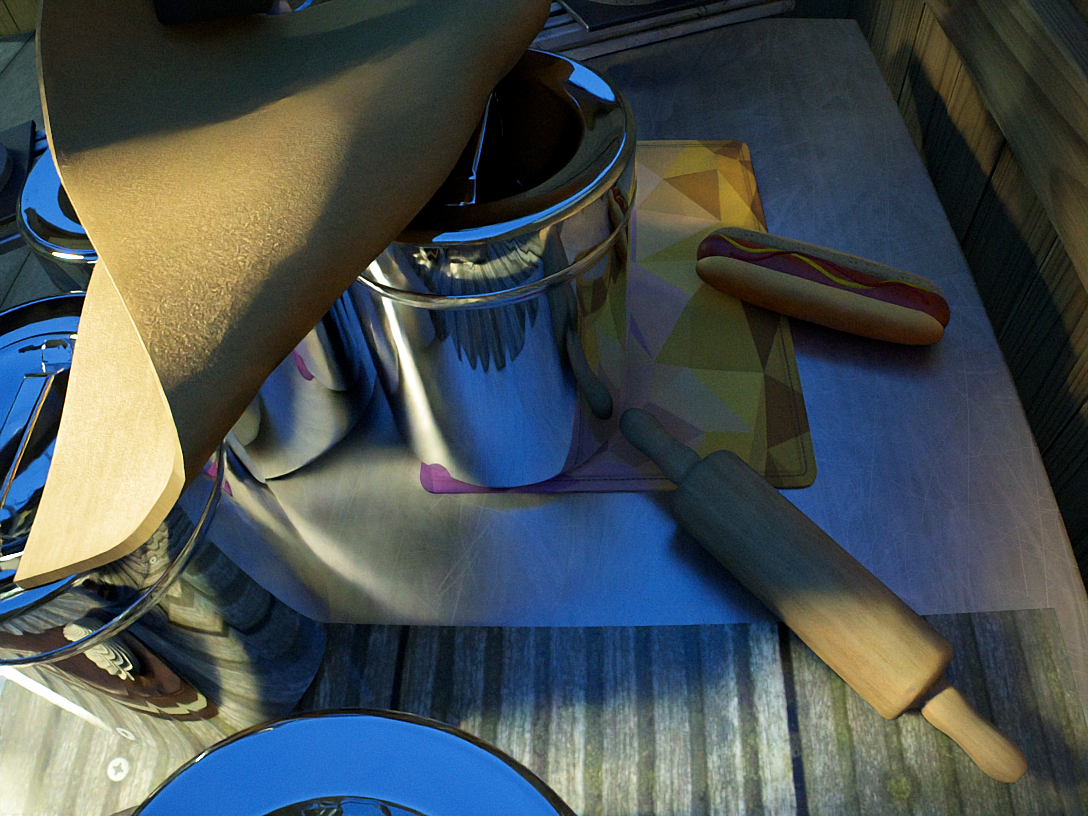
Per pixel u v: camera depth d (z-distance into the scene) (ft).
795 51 2.065
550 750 1.100
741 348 1.479
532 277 0.946
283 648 1.042
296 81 0.933
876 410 1.388
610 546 1.281
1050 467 1.655
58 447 0.764
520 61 1.093
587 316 1.066
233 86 0.968
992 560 1.208
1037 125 1.463
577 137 0.992
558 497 1.338
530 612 1.227
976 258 2.000
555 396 1.152
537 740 1.110
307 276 0.702
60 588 0.675
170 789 0.565
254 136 0.819
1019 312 1.780
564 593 1.241
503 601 1.240
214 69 0.976
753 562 1.126
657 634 1.187
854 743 1.068
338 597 1.261
